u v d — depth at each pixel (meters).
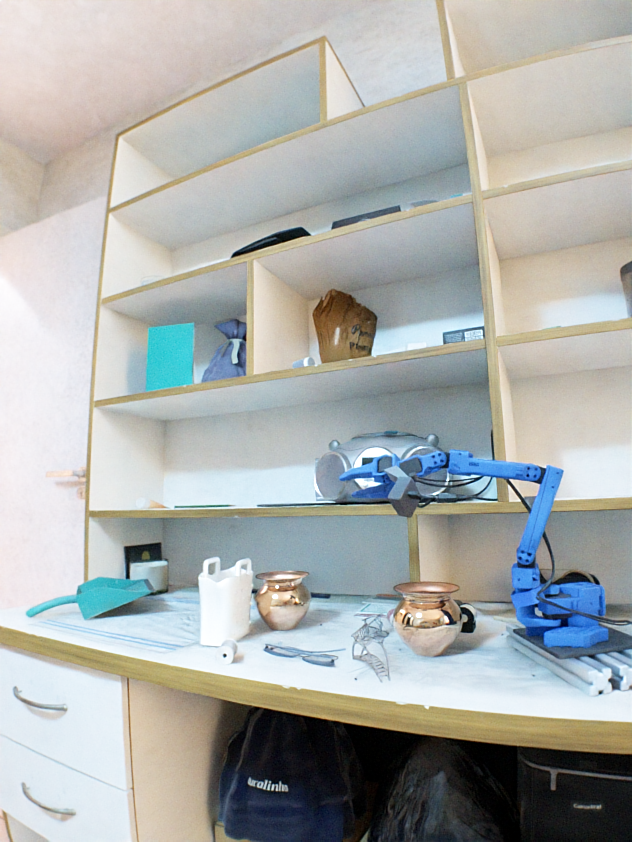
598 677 0.522
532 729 0.484
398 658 0.705
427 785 0.784
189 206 1.368
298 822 0.784
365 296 1.291
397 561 1.164
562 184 0.853
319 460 1.015
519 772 0.986
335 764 0.831
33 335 1.690
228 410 1.384
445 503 0.863
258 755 0.852
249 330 1.094
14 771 0.851
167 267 1.593
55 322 1.657
